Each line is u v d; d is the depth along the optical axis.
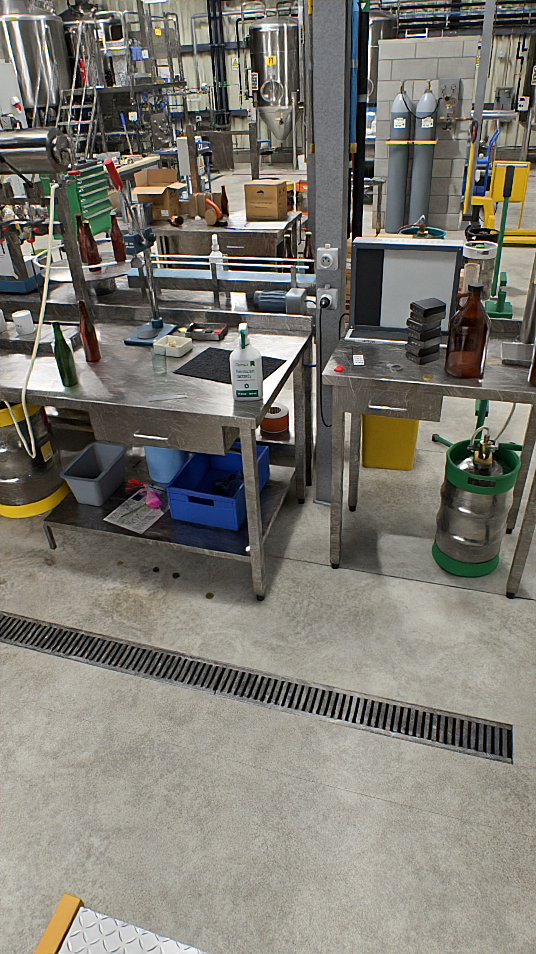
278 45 10.697
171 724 1.939
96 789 1.768
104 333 2.513
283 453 2.915
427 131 6.493
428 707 1.947
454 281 2.047
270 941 1.431
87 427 3.194
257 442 2.765
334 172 2.044
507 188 2.377
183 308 2.725
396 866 1.558
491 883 1.510
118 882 1.554
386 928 1.441
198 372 2.135
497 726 1.878
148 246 2.289
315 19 1.808
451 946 1.402
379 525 2.720
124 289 3.010
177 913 1.489
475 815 1.655
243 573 2.504
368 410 2.015
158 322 2.470
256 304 2.544
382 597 2.357
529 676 2.023
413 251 2.038
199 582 2.472
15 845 1.640
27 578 2.535
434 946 1.404
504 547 2.560
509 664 2.067
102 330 2.543
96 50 11.152
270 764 1.812
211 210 4.300
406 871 1.546
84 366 2.239
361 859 1.577
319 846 1.610
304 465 2.757
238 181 11.102
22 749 1.883
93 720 1.962
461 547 2.357
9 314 2.784
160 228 4.377
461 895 1.492
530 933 1.413
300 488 2.818
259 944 1.426
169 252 5.251
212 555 2.348
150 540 2.405
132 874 1.570
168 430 1.993
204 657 2.157
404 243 2.038
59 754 1.865
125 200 2.058
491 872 1.532
